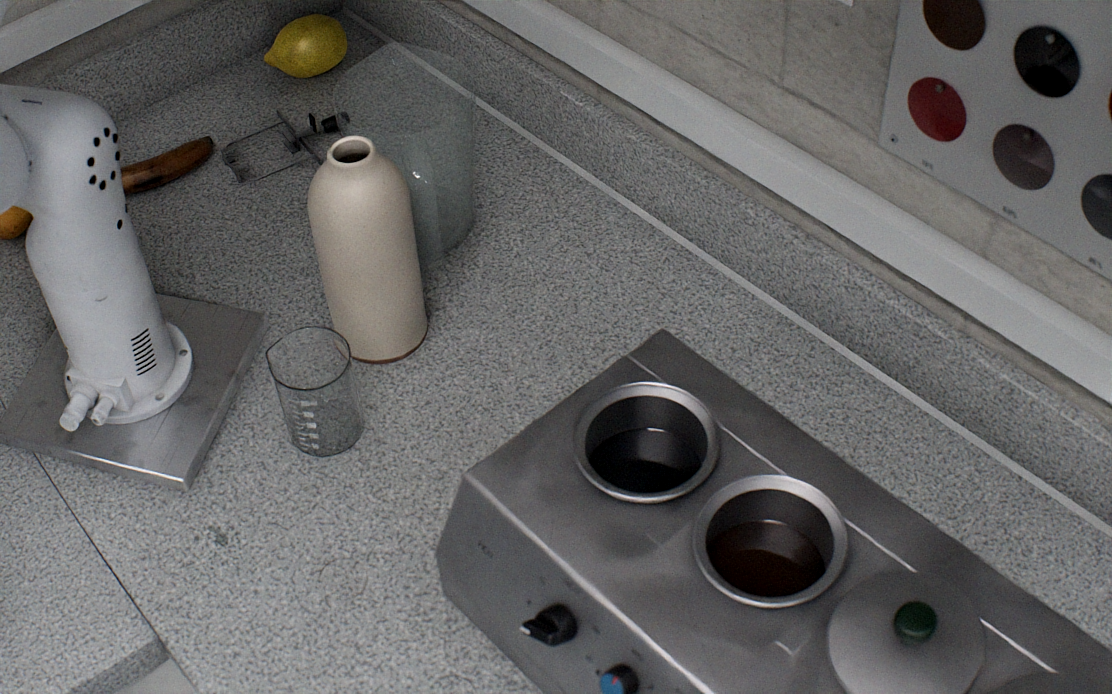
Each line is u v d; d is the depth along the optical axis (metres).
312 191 1.044
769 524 0.837
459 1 1.412
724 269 1.188
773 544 0.823
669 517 0.812
